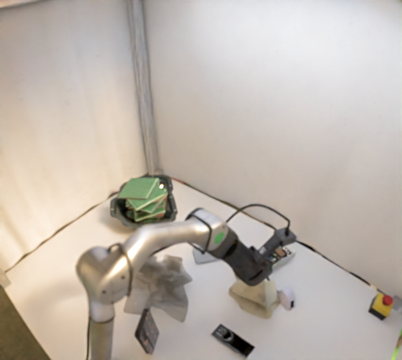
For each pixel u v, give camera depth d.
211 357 0.746
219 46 0.662
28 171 0.823
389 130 0.528
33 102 0.678
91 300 0.398
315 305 0.844
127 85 0.920
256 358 0.740
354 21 0.392
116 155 1.108
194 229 0.458
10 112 0.641
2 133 0.660
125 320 0.819
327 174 0.752
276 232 0.608
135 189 1.008
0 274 0.891
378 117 0.530
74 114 0.823
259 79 0.679
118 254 0.356
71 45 0.644
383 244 0.759
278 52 0.575
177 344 0.771
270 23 0.523
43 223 0.991
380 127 0.543
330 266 0.945
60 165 0.912
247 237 1.035
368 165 0.637
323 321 0.806
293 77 0.604
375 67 0.447
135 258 0.365
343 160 0.689
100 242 1.028
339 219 0.829
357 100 0.537
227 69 0.711
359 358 0.721
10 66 0.544
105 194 1.180
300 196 0.873
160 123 1.078
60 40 0.600
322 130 0.660
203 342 0.775
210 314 0.832
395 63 0.408
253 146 0.877
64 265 0.959
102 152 1.042
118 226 1.083
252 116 0.794
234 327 0.803
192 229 0.455
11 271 0.944
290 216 0.963
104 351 0.474
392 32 0.361
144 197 0.972
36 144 0.781
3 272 0.892
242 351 0.738
